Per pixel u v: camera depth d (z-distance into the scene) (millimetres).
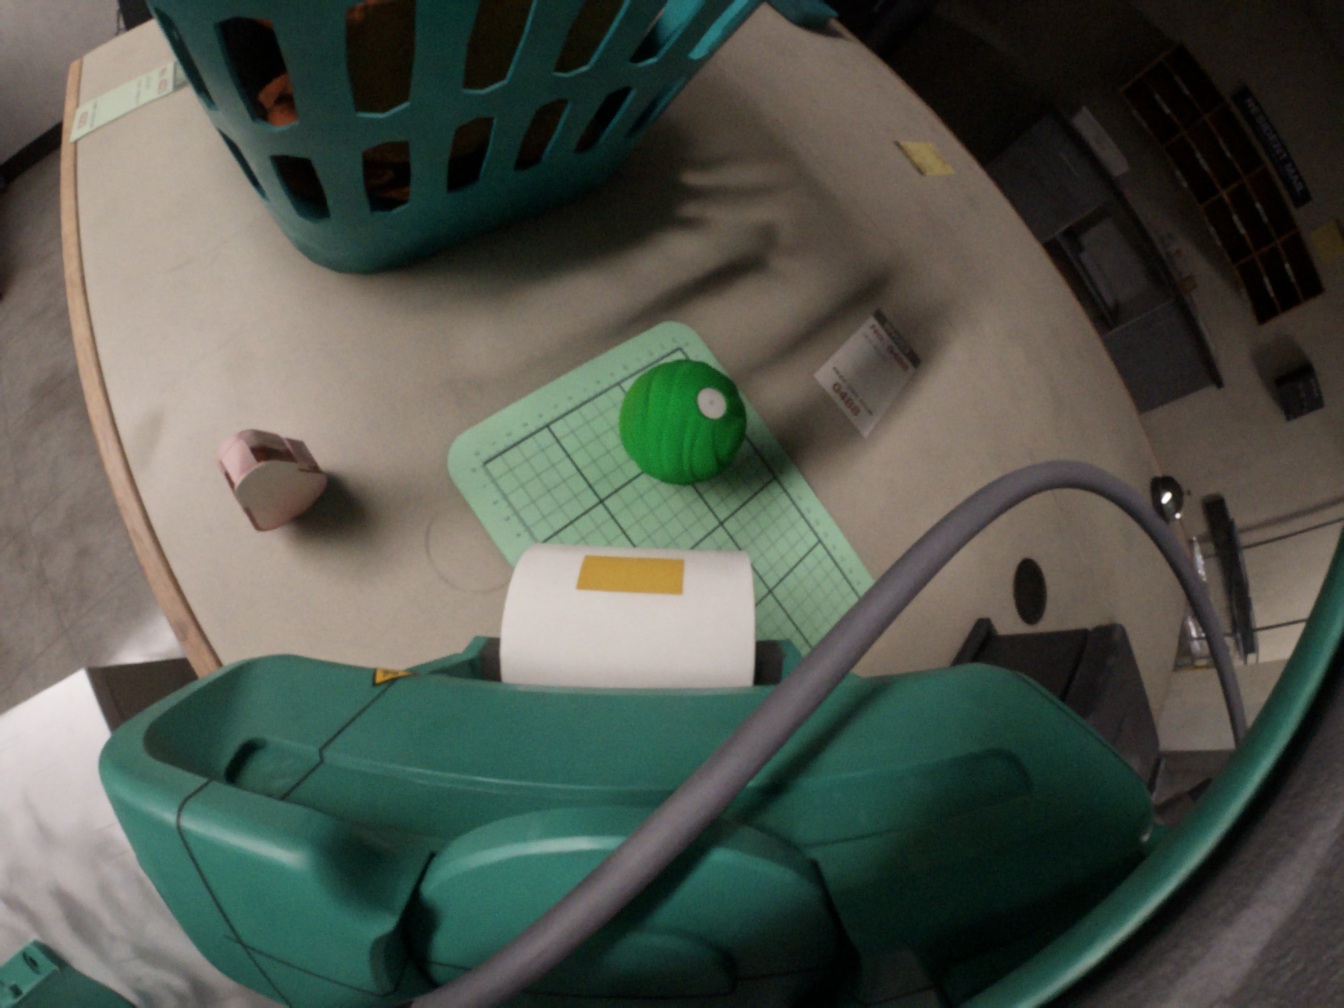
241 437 152
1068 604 412
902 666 314
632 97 231
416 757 76
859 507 337
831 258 407
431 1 107
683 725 93
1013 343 497
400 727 84
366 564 221
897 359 399
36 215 755
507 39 194
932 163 570
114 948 83
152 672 202
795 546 305
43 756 110
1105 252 1921
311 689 91
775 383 341
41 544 657
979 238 549
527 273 298
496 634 235
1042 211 1808
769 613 286
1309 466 1317
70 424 758
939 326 441
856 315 396
